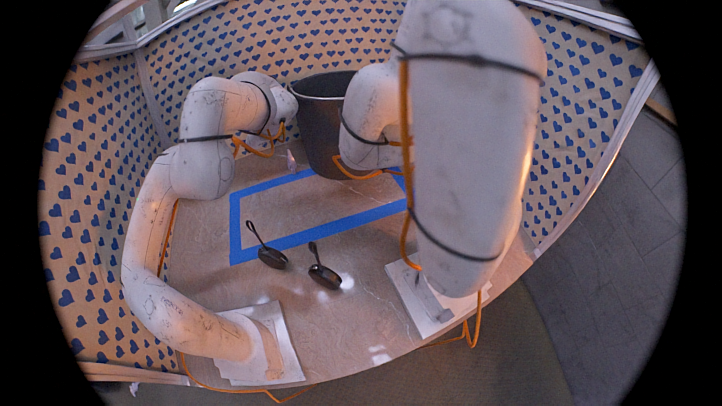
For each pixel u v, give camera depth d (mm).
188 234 508
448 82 79
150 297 113
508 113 69
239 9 314
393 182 647
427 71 85
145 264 158
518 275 437
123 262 119
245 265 464
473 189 101
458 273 147
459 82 75
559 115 296
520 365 719
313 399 718
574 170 303
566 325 647
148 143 380
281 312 382
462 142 92
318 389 766
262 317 369
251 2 314
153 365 150
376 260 486
